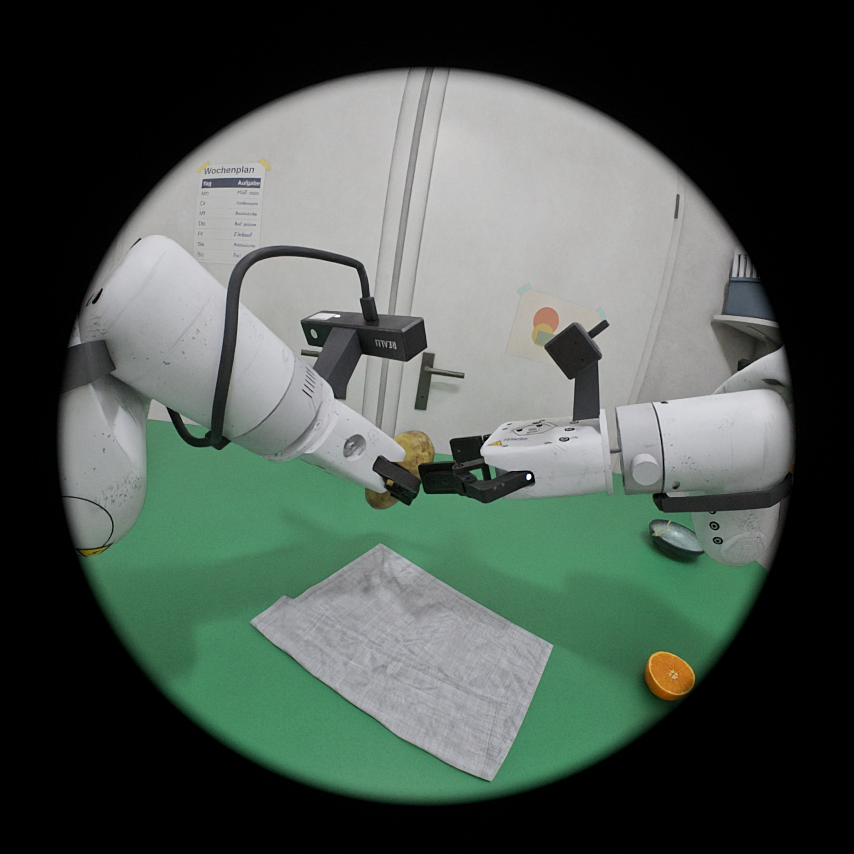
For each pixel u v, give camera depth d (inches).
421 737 10.59
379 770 9.46
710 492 8.90
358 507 25.59
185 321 5.37
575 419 10.40
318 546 20.52
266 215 33.39
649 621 17.92
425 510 26.75
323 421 8.79
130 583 14.39
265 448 8.19
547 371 42.52
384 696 12.09
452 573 20.16
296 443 8.82
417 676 13.29
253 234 33.90
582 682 13.82
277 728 10.18
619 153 33.62
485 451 10.67
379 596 17.42
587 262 38.17
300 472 29.51
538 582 20.44
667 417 8.78
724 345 44.65
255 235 33.96
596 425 10.30
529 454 9.93
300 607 15.73
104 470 4.28
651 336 42.62
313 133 30.81
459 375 39.11
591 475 9.38
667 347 44.01
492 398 43.11
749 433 7.46
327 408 8.96
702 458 8.11
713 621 17.88
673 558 24.84
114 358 4.94
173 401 6.19
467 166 33.52
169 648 11.92
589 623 17.50
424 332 9.94
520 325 40.16
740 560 8.85
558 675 14.14
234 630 13.74
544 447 9.77
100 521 4.51
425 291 37.89
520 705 12.53
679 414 8.64
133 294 4.55
